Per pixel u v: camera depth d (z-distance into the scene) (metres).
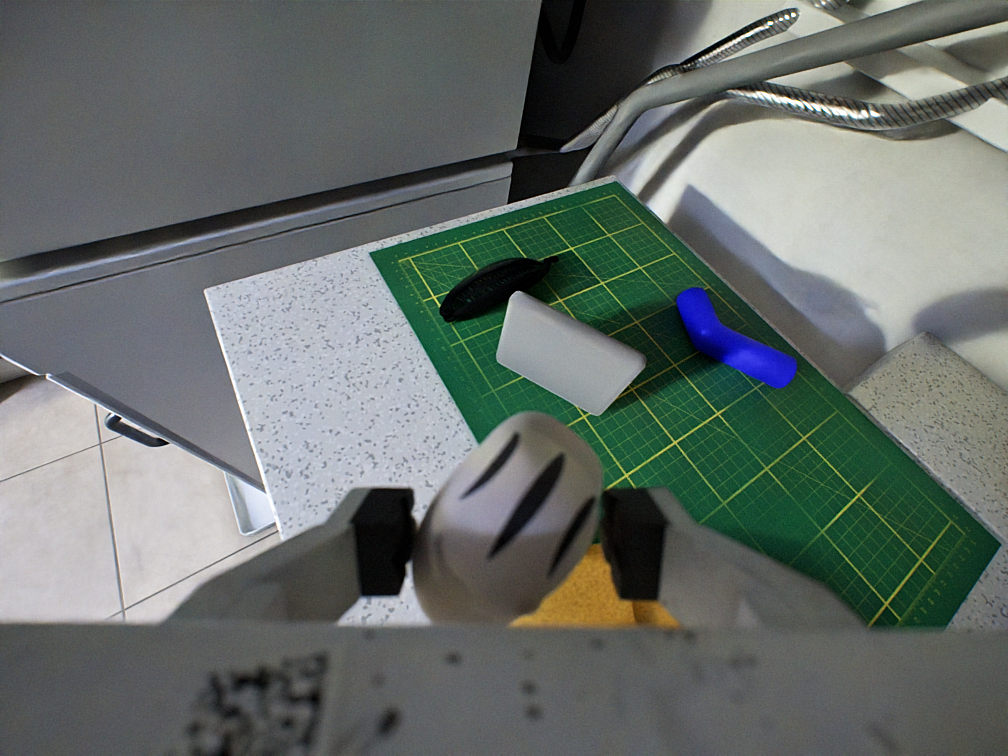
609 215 0.410
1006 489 0.303
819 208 0.428
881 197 0.381
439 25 0.344
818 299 0.464
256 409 0.256
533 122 0.774
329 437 0.253
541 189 0.836
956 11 0.225
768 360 0.301
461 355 0.296
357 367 0.282
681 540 0.072
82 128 0.278
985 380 0.362
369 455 0.250
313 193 0.406
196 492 1.023
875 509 0.277
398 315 0.310
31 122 0.263
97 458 1.033
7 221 0.297
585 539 0.066
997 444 0.325
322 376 0.274
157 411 0.534
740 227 0.509
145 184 0.324
